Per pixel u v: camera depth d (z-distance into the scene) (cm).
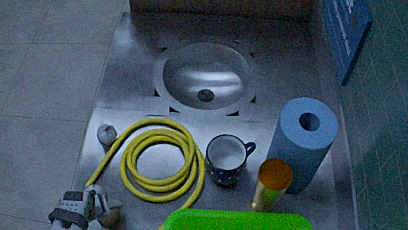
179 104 96.7
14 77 219.6
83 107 207.0
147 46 108.9
